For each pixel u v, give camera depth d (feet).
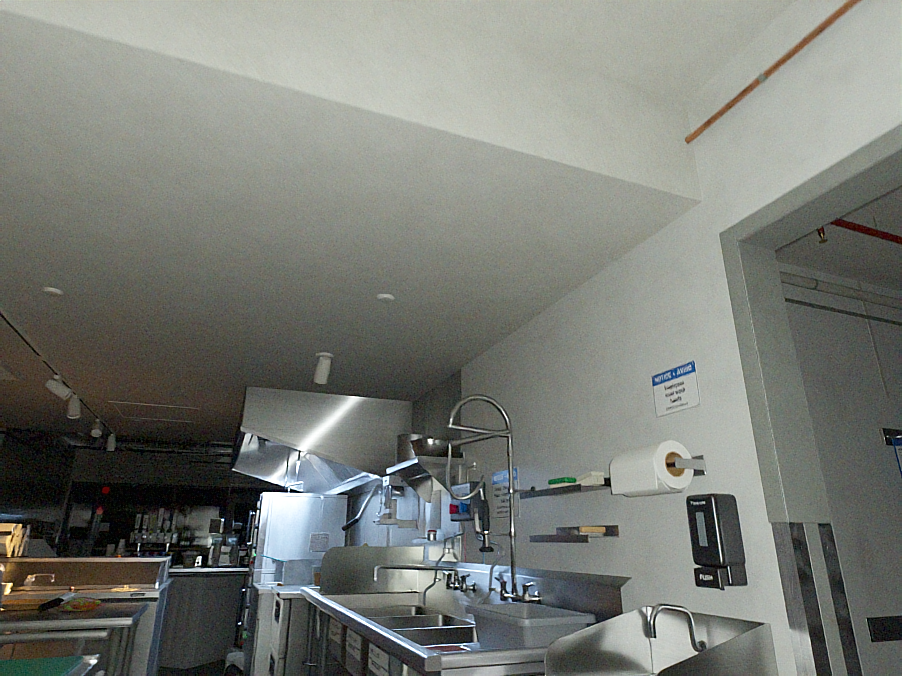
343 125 5.010
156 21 4.340
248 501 40.797
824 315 10.216
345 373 12.392
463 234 6.772
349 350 10.901
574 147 5.613
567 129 5.656
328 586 11.570
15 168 5.614
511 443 8.636
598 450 7.217
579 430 7.663
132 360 11.579
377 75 4.975
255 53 4.580
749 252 5.582
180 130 5.082
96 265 7.586
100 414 16.561
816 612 4.511
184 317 9.335
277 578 17.341
